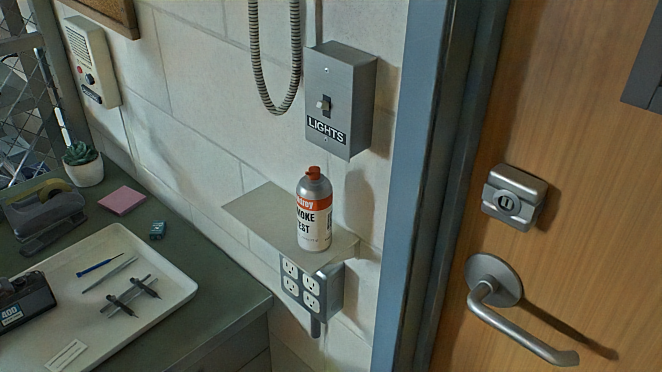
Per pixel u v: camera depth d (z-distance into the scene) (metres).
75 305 0.923
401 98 0.522
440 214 0.627
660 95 0.426
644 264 0.504
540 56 0.489
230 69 0.743
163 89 0.929
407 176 0.565
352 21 0.537
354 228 0.693
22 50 1.147
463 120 0.545
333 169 0.670
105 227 1.061
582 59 0.463
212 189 0.963
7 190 1.196
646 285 0.512
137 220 1.118
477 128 0.555
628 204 0.490
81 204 1.096
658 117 0.439
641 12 0.415
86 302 0.929
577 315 0.587
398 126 0.542
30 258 1.020
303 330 0.943
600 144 0.484
